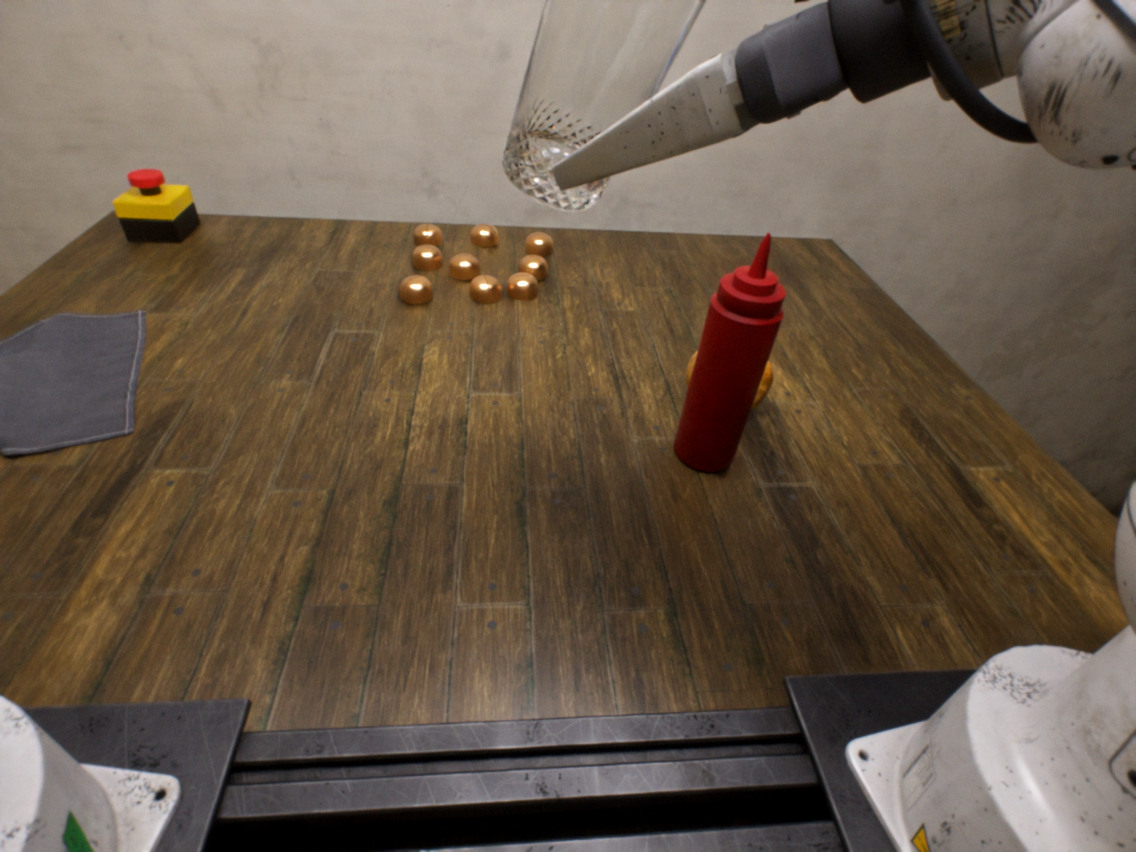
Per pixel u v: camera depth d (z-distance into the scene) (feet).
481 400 1.938
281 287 2.401
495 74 2.876
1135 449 5.127
